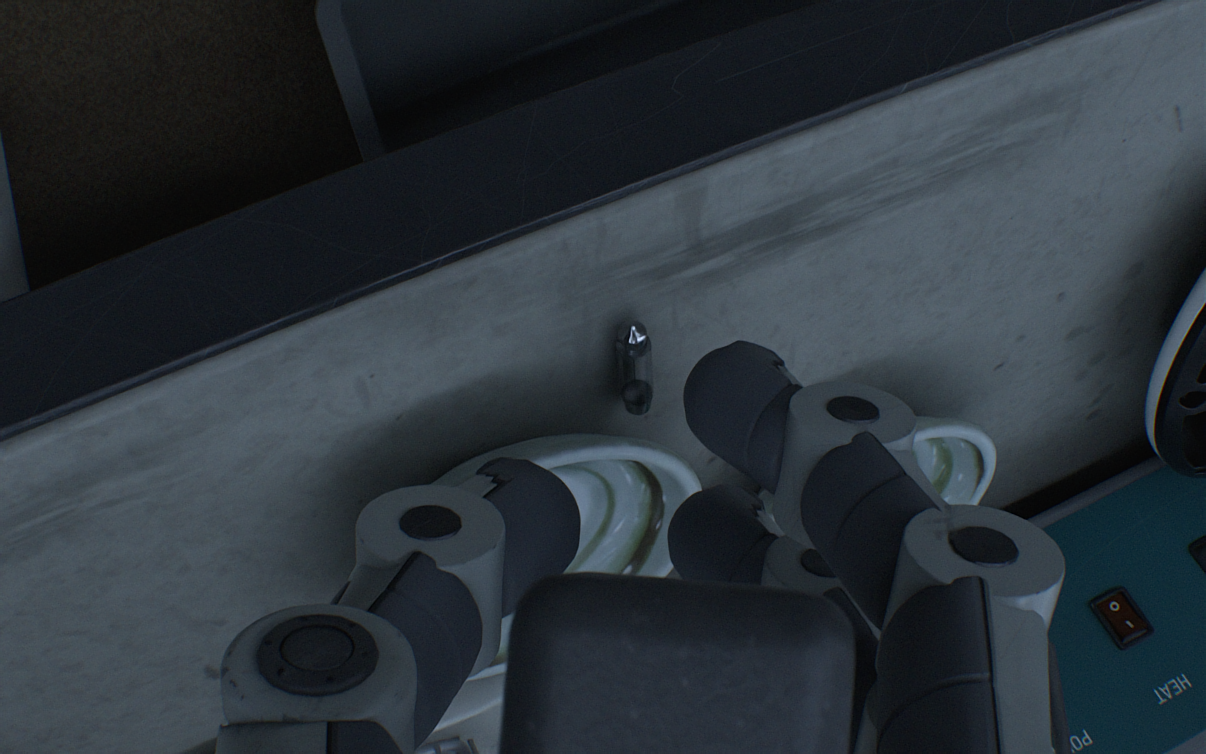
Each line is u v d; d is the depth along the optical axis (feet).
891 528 0.629
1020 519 0.624
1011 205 1.130
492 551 0.737
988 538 0.605
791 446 0.713
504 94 3.775
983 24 0.991
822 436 0.692
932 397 1.329
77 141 3.405
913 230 1.094
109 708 1.109
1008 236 1.166
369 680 0.621
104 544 0.945
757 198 0.975
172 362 0.848
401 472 1.037
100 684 1.076
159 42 3.301
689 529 0.812
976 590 0.564
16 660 1.001
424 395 0.979
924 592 0.578
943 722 0.496
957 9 1.003
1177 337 1.248
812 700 0.214
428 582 0.705
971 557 0.590
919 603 0.573
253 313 0.866
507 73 3.818
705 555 0.798
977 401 1.381
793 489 0.717
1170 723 1.401
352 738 0.584
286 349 0.880
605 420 1.105
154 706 1.137
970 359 1.305
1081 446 1.603
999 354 1.324
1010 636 0.552
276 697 0.604
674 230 0.962
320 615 0.653
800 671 0.214
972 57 0.970
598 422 1.103
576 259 0.939
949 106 0.991
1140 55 1.049
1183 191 1.247
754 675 0.214
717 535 0.798
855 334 1.175
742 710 0.213
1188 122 1.157
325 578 1.101
